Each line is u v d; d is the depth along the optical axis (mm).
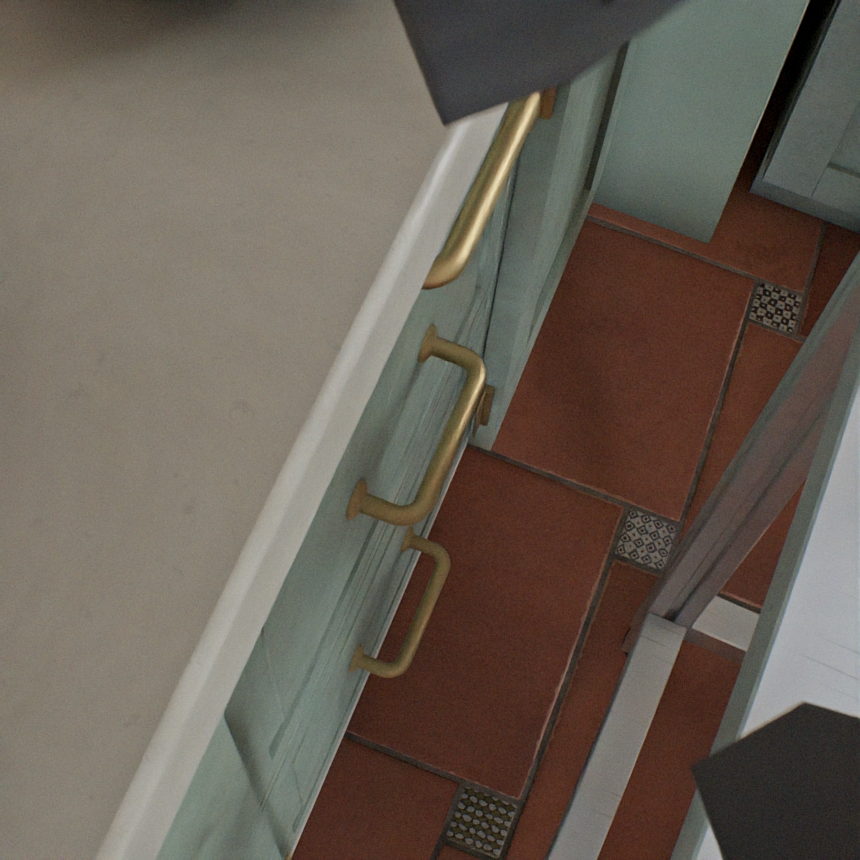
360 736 1148
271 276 297
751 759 84
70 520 268
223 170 310
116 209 303
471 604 1208
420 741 1148
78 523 268
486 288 880
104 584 262
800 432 758
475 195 461
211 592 262
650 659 1049
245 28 331
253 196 307
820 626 449
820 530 466
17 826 239
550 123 754
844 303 631
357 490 645
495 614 1204
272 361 287
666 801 1133
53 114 316
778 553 1246
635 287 1375
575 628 1202
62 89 319
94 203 304
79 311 290
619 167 1353
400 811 1119
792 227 1424
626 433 1296
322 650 743
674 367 1333
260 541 269
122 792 243
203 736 276
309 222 304
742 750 86
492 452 1281
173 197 306
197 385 283
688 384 1325
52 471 272
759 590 1228
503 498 1257
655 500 1265
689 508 1263
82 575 263
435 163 314
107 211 303
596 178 1229
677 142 1284
